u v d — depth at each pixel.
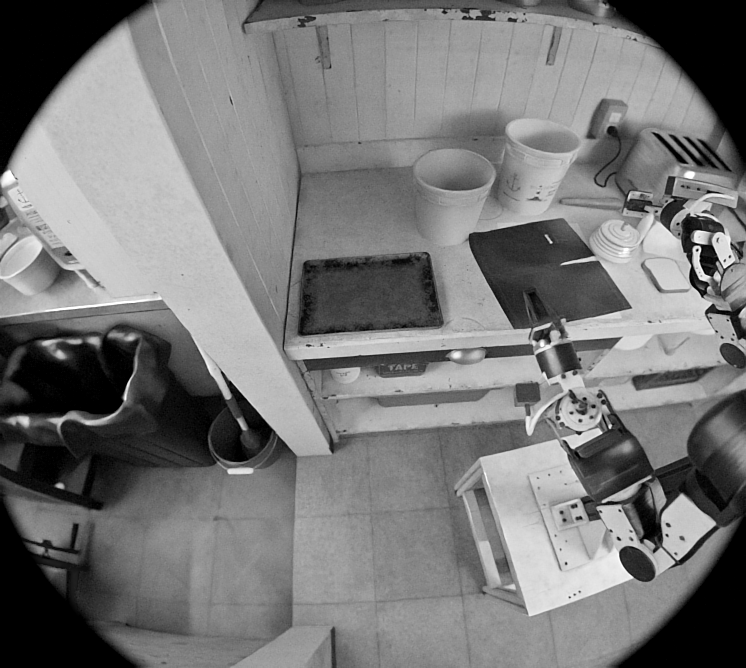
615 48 0.833
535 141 0.957
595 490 0.439
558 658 1.027
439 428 1.505
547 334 0.499
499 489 0.928
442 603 1.157
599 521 0.758
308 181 1.113
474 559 1.230
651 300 0.812
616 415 0.457
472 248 0.915
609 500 0.447
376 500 1.358
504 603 0.939
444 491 1.367
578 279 0.850
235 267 0.538
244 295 0.590
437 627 1.115
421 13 0.577
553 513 0.870
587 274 0.858
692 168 0.813
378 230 0.972
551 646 1.053
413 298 0.836
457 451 1.450
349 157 1.100
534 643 1.065
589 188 1.060
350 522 1.317
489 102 0.986
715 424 0.290
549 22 0.583
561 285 0.841
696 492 0.324
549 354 0.497
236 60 0.558
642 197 0.567
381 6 0.587
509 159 0.895
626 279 0.851
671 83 0.894
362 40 0.835
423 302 0.829
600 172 1.045
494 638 1.085
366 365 0.892
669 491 0.552
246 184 0.606
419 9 0.571
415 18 0.584
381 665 1.056
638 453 0.427
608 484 0.436
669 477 0.540
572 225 0.963
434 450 1.456
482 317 0.801
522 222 0.973
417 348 0.804
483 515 1.312
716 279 0.490
